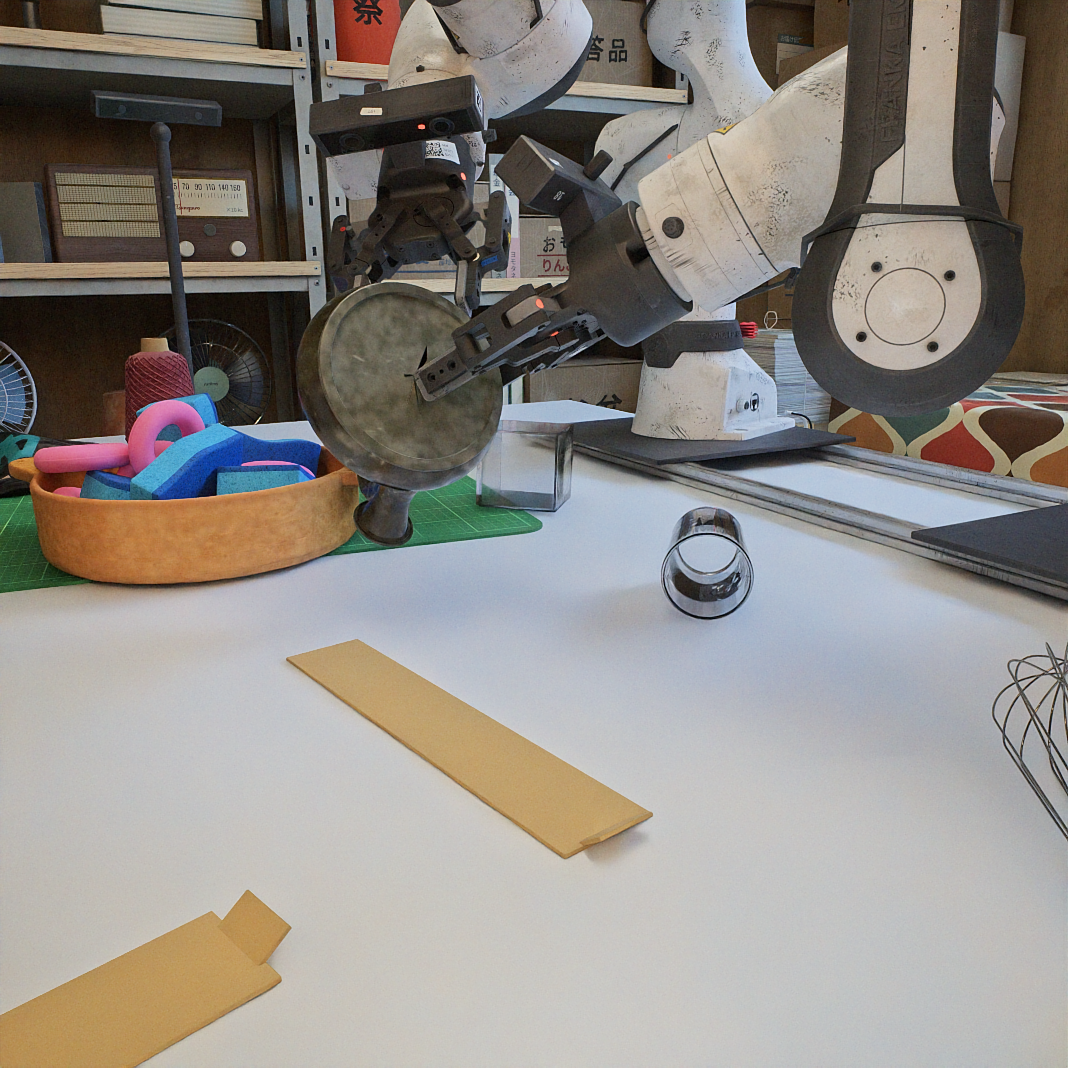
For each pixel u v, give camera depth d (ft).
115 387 7.587
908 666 1.798
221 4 6.124
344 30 6.561
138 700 1.699
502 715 1.620
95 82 6.064
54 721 1.622
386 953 1.052
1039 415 5.054
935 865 1.194
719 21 3.402
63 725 1.607
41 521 2.387
